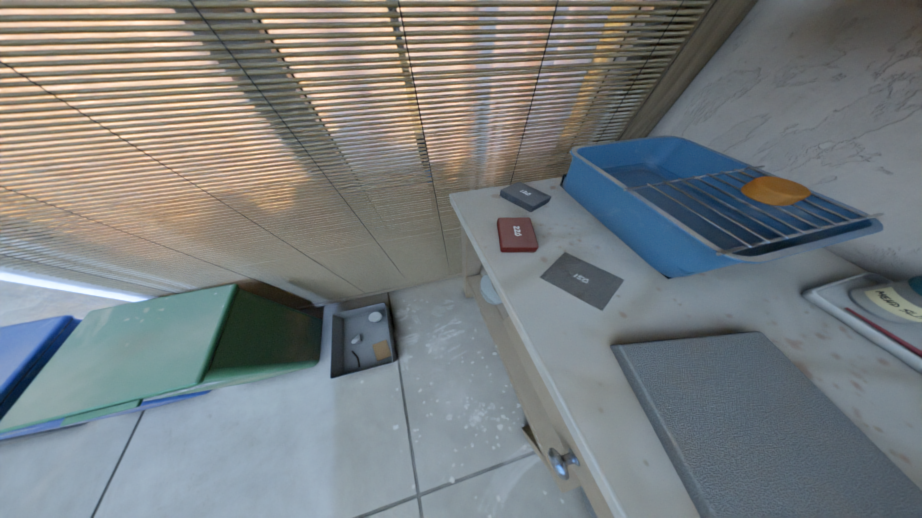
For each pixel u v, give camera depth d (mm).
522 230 413
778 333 310
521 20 333
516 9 449
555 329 314
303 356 925
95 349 567
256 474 784
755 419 229
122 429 865
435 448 830
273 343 789
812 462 208
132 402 499
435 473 786
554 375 275
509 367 687
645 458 226
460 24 320
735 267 386
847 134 363
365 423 878
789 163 426
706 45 449
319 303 1119
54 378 524
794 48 383
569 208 494
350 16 287
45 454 817
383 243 786
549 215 478
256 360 700
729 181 441
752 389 247
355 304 1218
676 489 212
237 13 263
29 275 543
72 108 299
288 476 781
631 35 387
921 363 273
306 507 733
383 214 646
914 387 268
